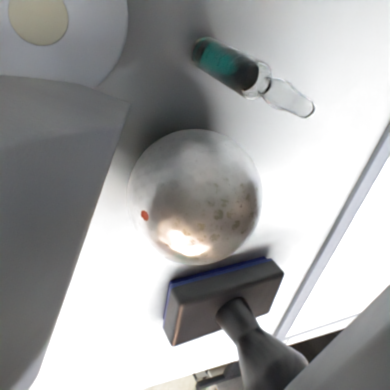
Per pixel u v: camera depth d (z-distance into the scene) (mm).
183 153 97
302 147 159
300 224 192
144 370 202
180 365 218
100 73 88
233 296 170
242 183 98
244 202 98
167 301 167
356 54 143
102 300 154
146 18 99
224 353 236
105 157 53
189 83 116
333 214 202
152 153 103
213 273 173
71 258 63
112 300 157
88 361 174
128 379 199
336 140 167
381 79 158
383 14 138
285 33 122
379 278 278
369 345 61
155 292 168
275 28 120
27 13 75
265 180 159
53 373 167
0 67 78
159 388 2181
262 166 154
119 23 84
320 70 139
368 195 200
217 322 173
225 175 96
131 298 162
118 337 174
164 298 173
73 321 153
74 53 83
